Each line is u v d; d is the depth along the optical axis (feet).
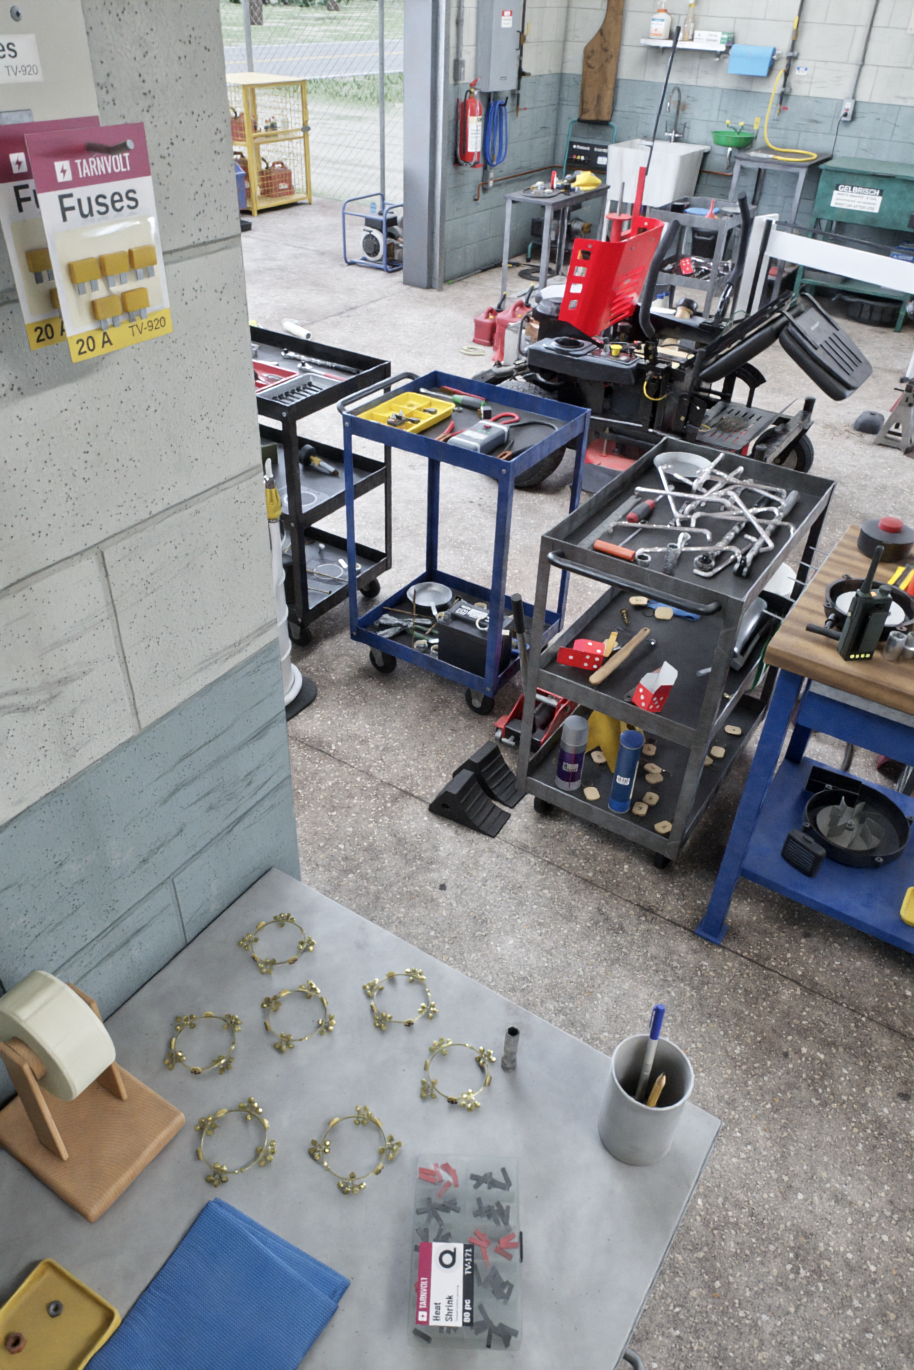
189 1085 3.145
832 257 18.961
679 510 7.294
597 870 7.897
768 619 8.137
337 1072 3.202
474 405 8.876
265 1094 3.131
